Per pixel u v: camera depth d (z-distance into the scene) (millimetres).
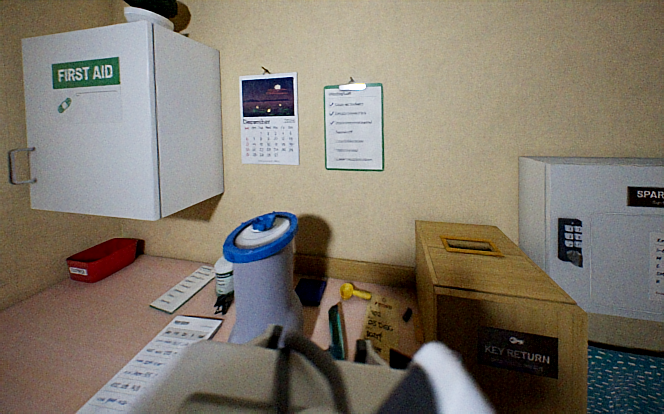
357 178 582
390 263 570
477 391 55
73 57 506
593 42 465
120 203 488
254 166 647
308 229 616
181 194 532
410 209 555
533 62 489
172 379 91
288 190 626
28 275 565
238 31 645
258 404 90
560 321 275
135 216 480
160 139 484
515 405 288
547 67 484
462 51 519
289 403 81
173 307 515
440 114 534
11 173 510
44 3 599
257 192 648
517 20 493
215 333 439
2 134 530
